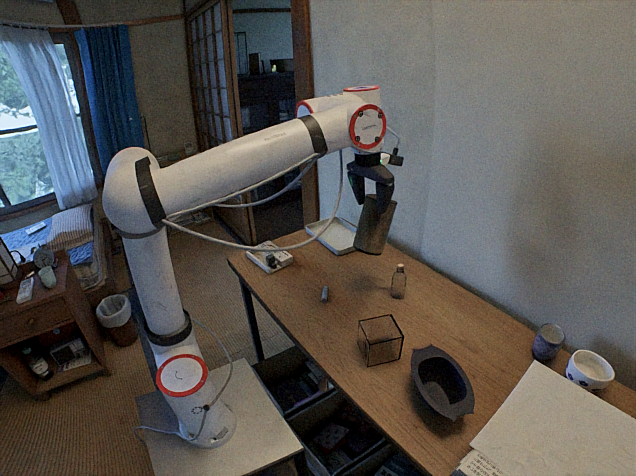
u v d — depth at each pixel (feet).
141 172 1.474
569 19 1.638
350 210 4.510
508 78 2.125
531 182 2.279
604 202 1.802
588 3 1.560
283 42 10.101
